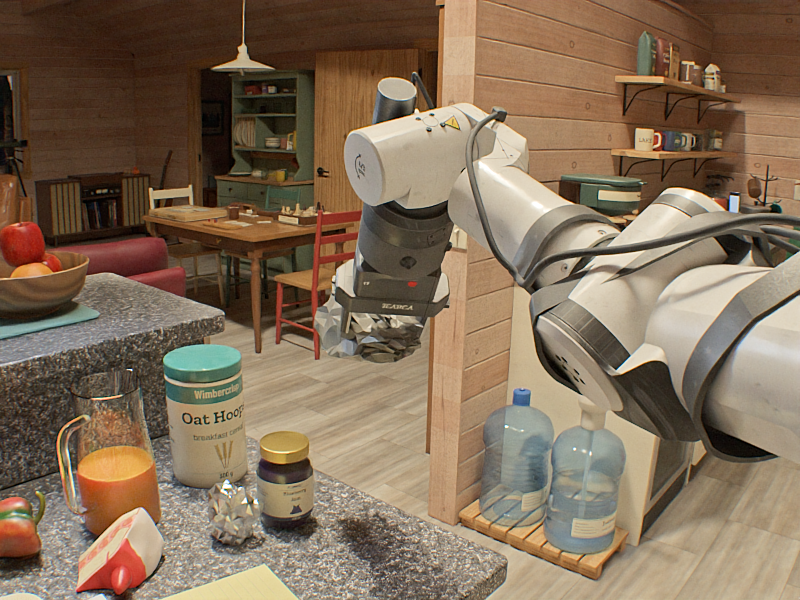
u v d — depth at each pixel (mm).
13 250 1032
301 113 6018
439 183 596
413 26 5352
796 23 3604
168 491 950
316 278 4101
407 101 601
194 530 859
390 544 854
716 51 3940
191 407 933
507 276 2462
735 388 297
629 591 2092
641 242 380
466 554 836
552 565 2244
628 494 2335
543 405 2505
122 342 1004
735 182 4014
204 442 947
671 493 2590
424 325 778
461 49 2127
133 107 8220
